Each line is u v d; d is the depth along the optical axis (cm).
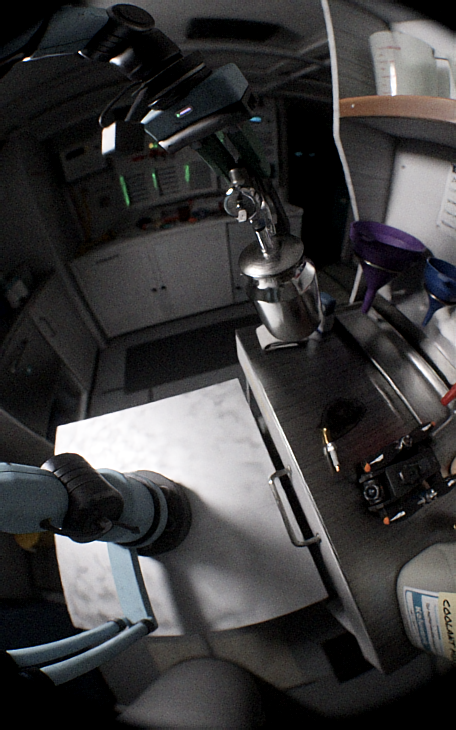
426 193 25.4
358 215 36.5
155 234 141.6
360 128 22.9
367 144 25.3
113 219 163.2
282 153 158.6
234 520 32.2
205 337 189.0
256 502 34.2
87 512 14.5
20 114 32.5
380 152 26.5
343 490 26.8
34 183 83.3
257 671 32.1
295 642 44.8
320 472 29.3
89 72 28.8
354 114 18.5
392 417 33.4
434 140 16.0
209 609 20.9
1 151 49.5
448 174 18.9
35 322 98.2
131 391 156.3
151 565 26.3
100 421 46.7
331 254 290.4
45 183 96.5
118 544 21.8
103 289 158.7
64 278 133.0
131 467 39.4
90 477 17.6
